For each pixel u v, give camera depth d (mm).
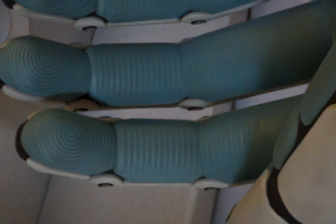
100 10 159
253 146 149
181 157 157
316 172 102
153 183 162
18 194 340
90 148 148
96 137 150
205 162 158
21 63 145
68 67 154
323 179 101
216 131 157
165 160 157
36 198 348
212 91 164
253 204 129
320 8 147
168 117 319
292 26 149
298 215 112
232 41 159
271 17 155
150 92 165
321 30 145
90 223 317
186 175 159
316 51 146
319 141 99
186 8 166
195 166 158
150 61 164
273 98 313
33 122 144
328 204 104
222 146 154
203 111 306
